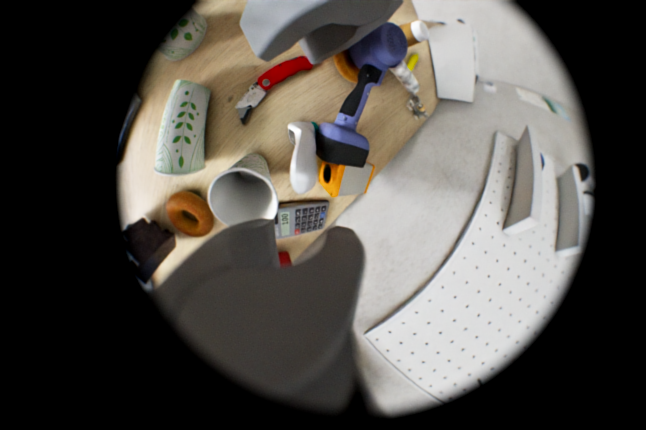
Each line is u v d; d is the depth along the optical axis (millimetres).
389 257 258
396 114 315
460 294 120
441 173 316
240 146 136
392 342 108
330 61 153
